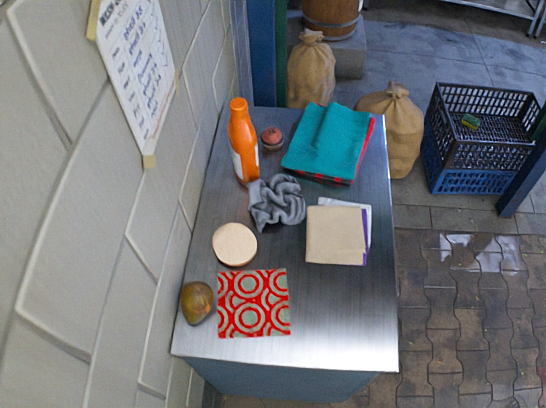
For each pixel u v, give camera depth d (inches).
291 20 101.70
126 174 23.76
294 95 80.11
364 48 94.83
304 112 47.54
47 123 15.15
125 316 24.46
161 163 29.87
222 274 37.11
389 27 116.51
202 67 38.96
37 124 14.44
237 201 41.51
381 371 32.41
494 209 80.49
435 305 69.58
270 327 34.37
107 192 21.39
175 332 34.11
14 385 12.71
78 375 18.13
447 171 75.79
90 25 16.83
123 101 21.74
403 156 77.04
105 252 21.47
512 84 103.38
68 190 17.33
